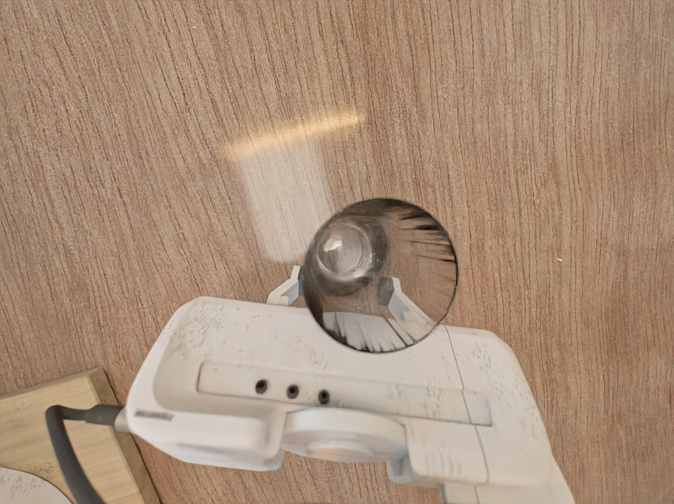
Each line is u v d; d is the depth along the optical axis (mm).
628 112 255
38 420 232
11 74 214
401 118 240
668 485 316
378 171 245
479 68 240
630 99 254
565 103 250
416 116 241
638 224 271
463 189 253
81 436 236
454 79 240
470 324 271
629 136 258
